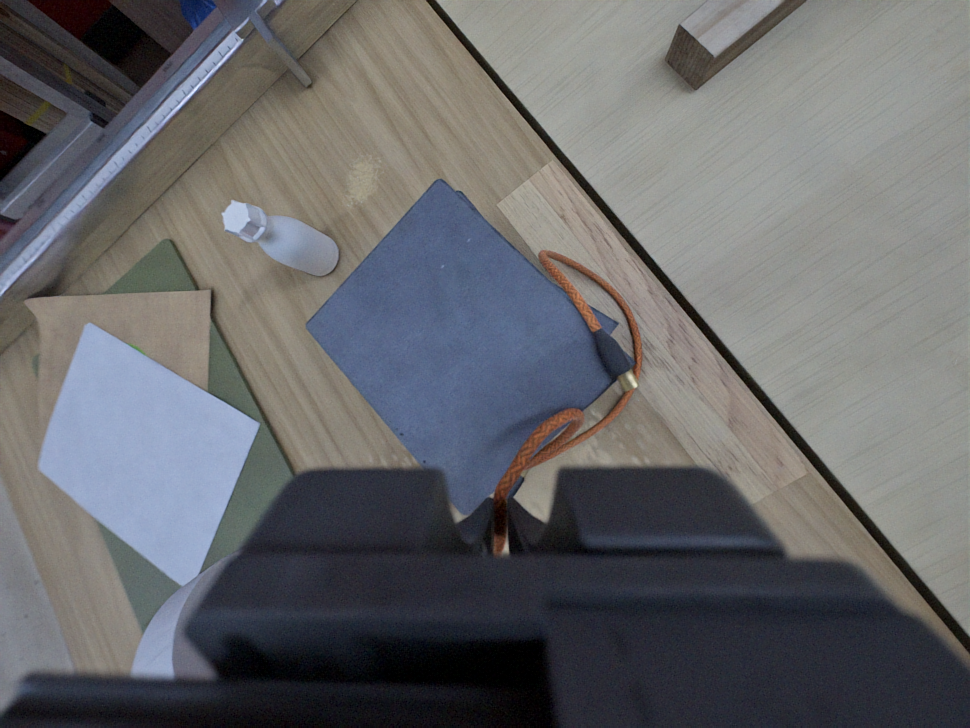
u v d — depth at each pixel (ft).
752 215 0.810
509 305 0.597
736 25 0.744
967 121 0.729
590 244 0.886
